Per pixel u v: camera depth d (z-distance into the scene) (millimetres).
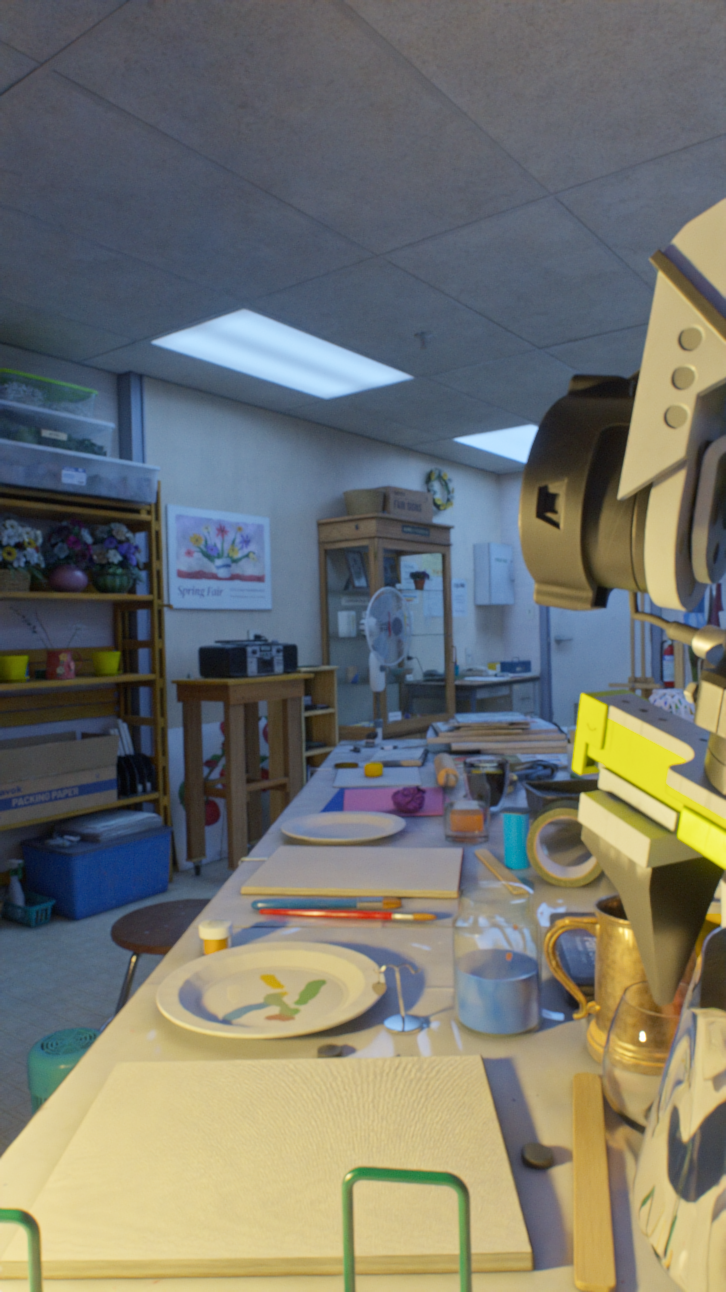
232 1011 817
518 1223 503
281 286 3005
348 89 1920
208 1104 643
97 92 1904
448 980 886
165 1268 482
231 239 2636
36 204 2388
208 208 2440
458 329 3479
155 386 4034
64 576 3434
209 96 1931
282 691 3935
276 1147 586
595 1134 600
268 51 1786
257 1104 641
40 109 1959
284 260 2796
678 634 287
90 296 3038
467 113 2021
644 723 301
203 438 4274
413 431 5246
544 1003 825
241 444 4488
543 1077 689
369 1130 603
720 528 246
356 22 1705
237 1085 669
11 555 3177
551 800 1592
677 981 312
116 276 2878
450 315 3324
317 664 4960
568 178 2328
